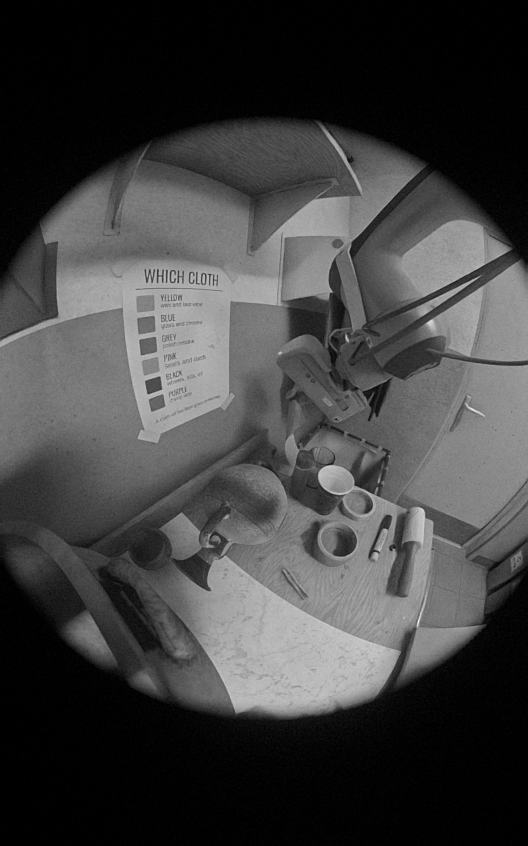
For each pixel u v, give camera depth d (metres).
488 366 0.516
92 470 0.221
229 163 0.114
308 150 0.080
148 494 0.335
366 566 0.281
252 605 0.226
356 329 0.188
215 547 0.250
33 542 0.059
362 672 0.093
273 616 0.209
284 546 0.333
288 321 0.519
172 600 0.210
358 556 0.304
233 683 0.093
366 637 0.154
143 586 0.078
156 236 0.165
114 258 0.141
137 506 0.316
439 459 0.863
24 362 0.097
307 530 0.366
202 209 0.185
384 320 0.145
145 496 0.329
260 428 0.616
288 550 0.326
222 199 0.193
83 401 0.187
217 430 0.453
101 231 0.103
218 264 0.272
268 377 0.546
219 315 0.327
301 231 0.385
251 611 0.216
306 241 0.328
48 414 0.144
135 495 0.307
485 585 0.420
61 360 0.143
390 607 0.194
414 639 0.109
